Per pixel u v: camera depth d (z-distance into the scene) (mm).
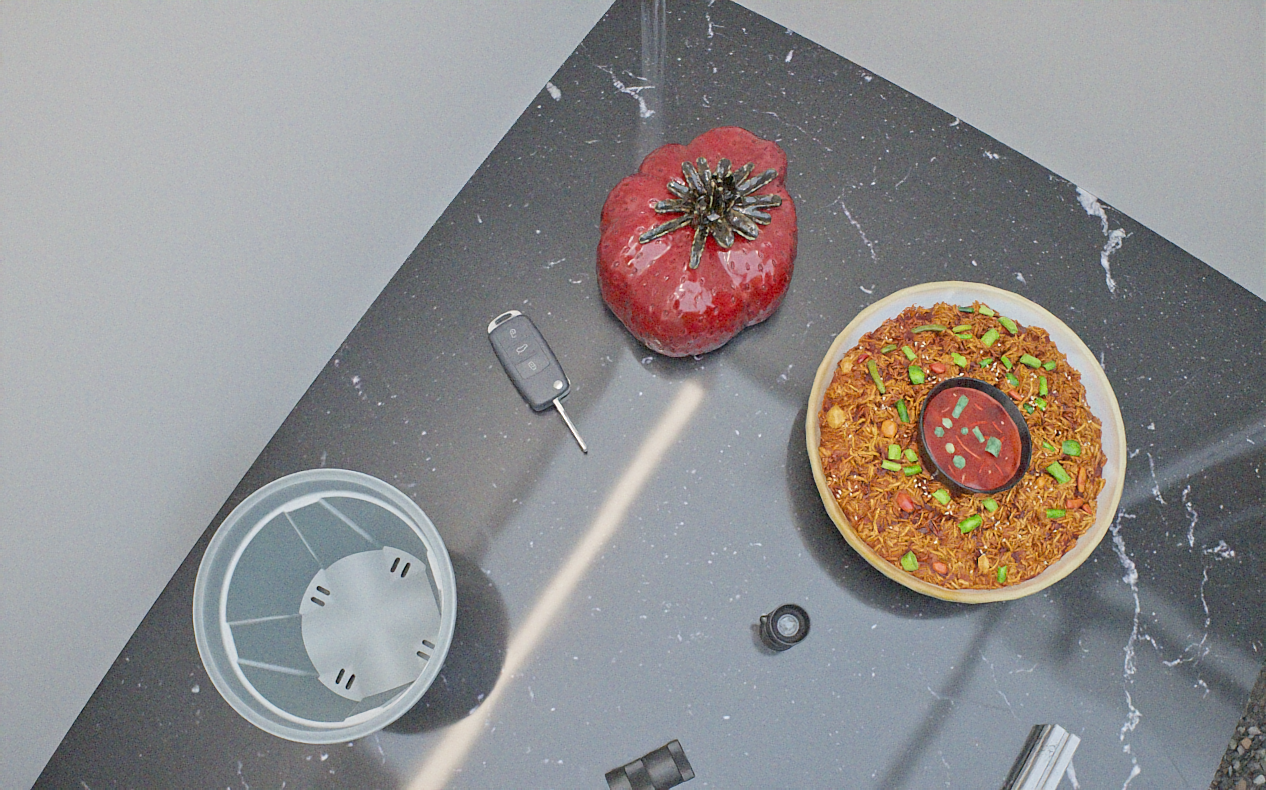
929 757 602
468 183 737
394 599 628
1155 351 686
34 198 373
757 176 658
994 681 616
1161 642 620
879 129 747
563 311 703
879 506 598
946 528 587
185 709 617
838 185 732
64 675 576
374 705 542
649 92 760
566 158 742
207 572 529
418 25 562
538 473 666
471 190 735
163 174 439
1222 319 693
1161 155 648
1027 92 680
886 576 640
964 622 629
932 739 606
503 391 685
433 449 672
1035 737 604
